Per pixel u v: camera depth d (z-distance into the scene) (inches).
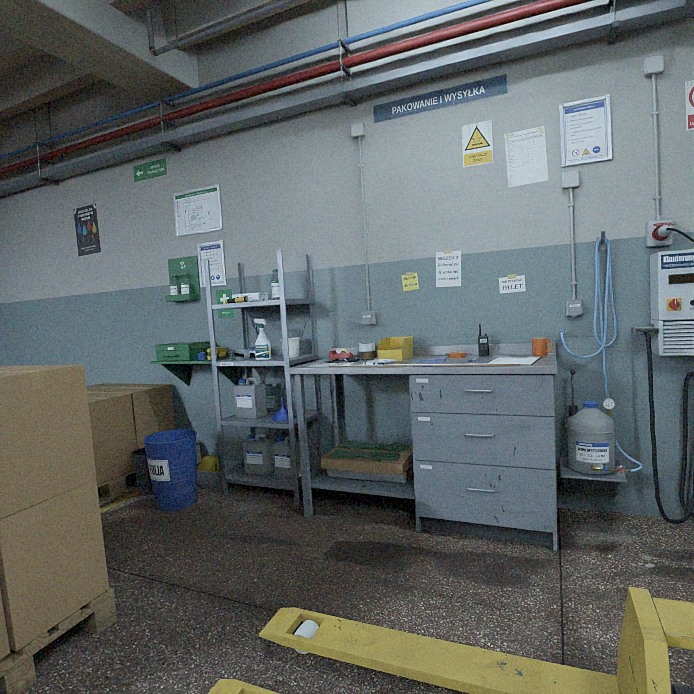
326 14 116.49
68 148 151.71
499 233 104.76
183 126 138.14
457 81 105.24
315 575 84.04
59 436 66.34
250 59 126.68
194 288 141.75
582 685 51.78
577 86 95.55
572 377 95.48
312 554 91.51
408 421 117.91
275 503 117.56
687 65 87.47
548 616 68.78
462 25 98.60
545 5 91.76
